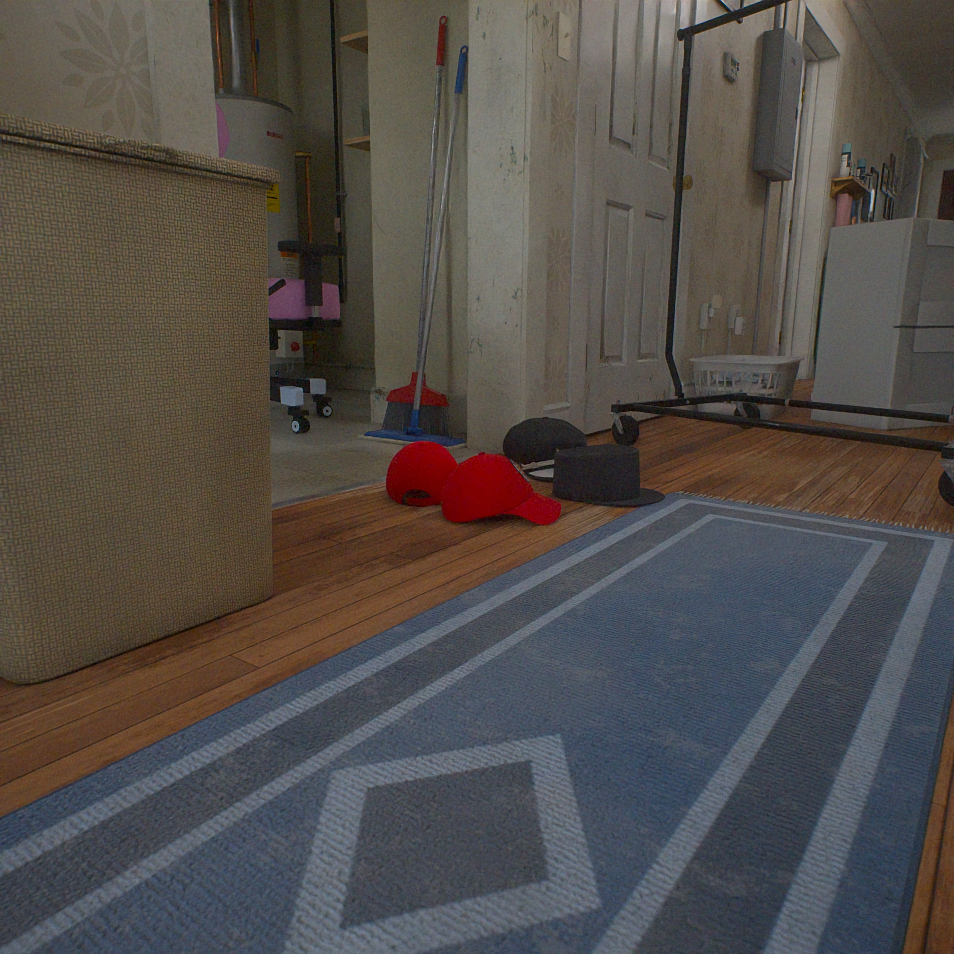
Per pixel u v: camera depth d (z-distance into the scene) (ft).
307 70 13.350
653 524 4.884
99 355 2.740
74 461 2.726
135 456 2.914
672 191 9.592
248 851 1.884
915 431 9.160
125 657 2.984
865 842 1.935
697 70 9.630
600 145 7.914
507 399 7.334
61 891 1.753
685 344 10.659
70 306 2.632
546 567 4.029
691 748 2.346
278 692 2.675
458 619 3.329
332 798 2.091
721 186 11.007
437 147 8.167
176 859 1.856
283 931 1.641
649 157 8.996
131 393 2.862
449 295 8.627
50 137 2.483
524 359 7.166
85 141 2.572
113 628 2.952
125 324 2.801
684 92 8.104
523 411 7.272
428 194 8.208
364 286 13.419
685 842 1.927
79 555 2.795
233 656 2.998
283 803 2.069
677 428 9.276
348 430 8.921
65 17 3.566
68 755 2.323
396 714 2.532
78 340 2.672
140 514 2.969
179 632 3.219
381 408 9.485
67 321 2.631
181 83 4.010
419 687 2.717
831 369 9.812
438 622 3.295
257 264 3.234
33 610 2.696
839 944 1.620
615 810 2.049
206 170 2.966
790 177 12.733
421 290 8.333
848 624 3.309
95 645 2.902
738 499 5.659
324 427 9.146
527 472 6.422
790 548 4.396
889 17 16.729
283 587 3.760
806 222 16.386
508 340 7.213
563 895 1.748
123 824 1.981
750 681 2.782
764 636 3.177
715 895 1.752
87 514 2.796
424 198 8.604
